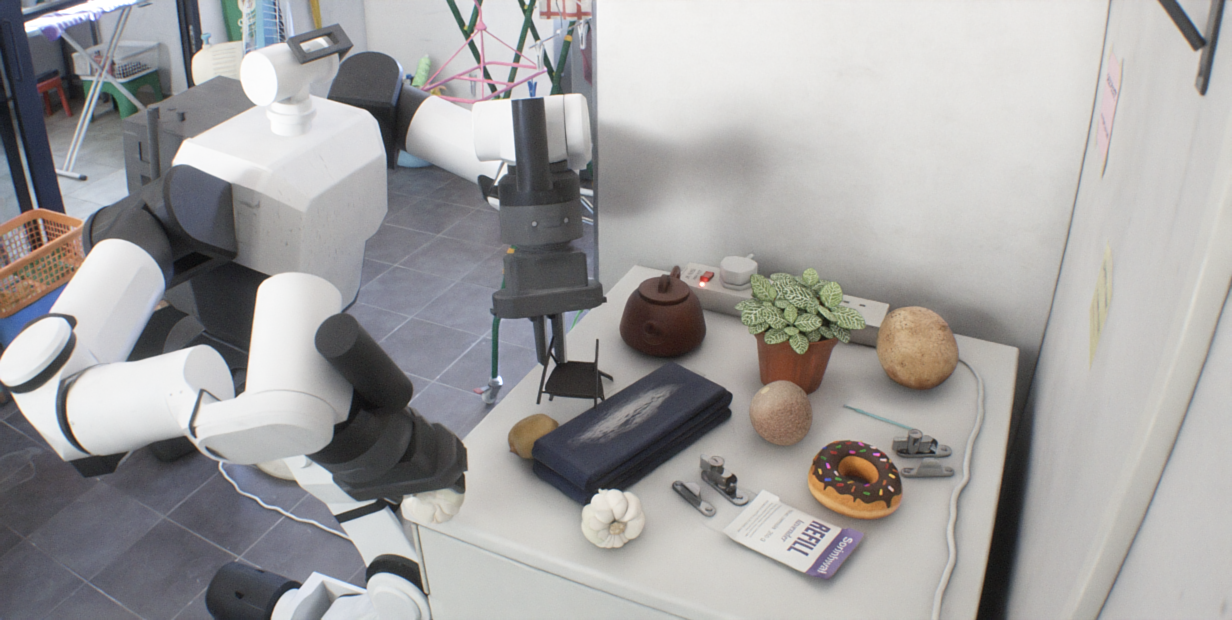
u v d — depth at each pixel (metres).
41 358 0.651
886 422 1.040
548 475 0.938
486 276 3.474
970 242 1.208
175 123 1.052
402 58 4.614
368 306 3.271
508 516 0.905
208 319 1.150
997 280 1.214
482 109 0.952
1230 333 0.320
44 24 4.058
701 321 1.163
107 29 5.547
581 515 0.908
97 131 5.221
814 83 1.206
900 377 1.066
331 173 1.068
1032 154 1.116
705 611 0.800
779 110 1.245
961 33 1.089
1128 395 0.513
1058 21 1.026
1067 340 0.921
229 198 0.969
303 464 1.246
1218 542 0.275
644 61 1.297
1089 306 0.794
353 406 0.665
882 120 1.188
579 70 4.033
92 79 5.218
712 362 1.154
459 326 3.153
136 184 1.089
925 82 1.139
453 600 0.961
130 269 0.814
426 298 3.324
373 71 1.246
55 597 1.958
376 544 1.333
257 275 1.053
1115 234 0.707
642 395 1.015
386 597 1.314
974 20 1.074
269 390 0.595
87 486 2.339
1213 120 0.405
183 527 2.228
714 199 1.351
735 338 1.204
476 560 0.907
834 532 0.868
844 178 1.249
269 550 2.177
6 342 2.637
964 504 0.911
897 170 1.210
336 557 2.170
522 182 0.925
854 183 1.246
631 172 1.390
